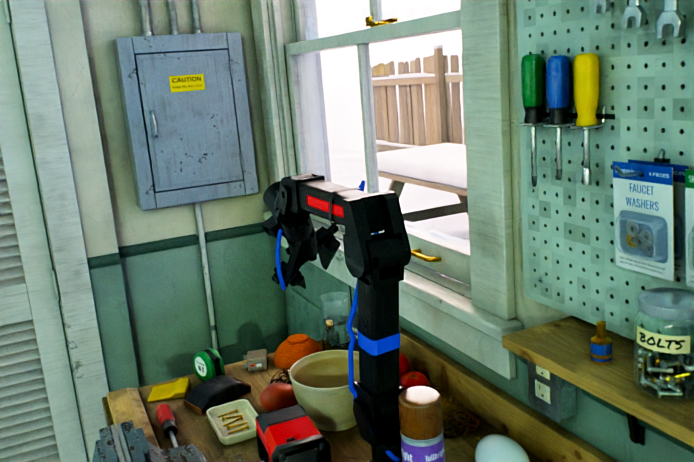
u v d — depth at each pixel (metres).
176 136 1.977
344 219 0.986
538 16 0.941
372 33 1.509
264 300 2.284
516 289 1.123
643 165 0.775
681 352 0.717
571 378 0.832
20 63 1.782
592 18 0.854
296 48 1.937
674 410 0.719
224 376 1.432
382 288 0.992
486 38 1.058
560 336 0.932
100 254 1.964
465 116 1.141
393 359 1.038
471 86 1.112
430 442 0.897
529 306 1.100
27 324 1.922
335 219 1.045
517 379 1.162
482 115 1.098
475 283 1.195
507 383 1.191
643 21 0.763
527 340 0.928
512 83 1.049
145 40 1.903
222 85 2.011
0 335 1.909
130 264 2.074
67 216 1.891
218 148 2.036
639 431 0.920
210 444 1.236
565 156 0.937
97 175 1.927
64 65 1.846
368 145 1.632
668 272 0.775
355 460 1.147
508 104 1.060
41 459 2.003
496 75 1.050
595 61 0.839
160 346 2.155
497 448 1.020
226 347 2.252
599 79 0.860
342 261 1.745
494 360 1.186
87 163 1.910
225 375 1.441
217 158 2.039
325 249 1.334
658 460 0.901
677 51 0.750
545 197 0.988
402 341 1.494
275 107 2.052
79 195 1.914
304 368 1.316
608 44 0.838
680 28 0.716
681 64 0.750
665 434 0.873
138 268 2.086
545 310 1.065
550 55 0.932
